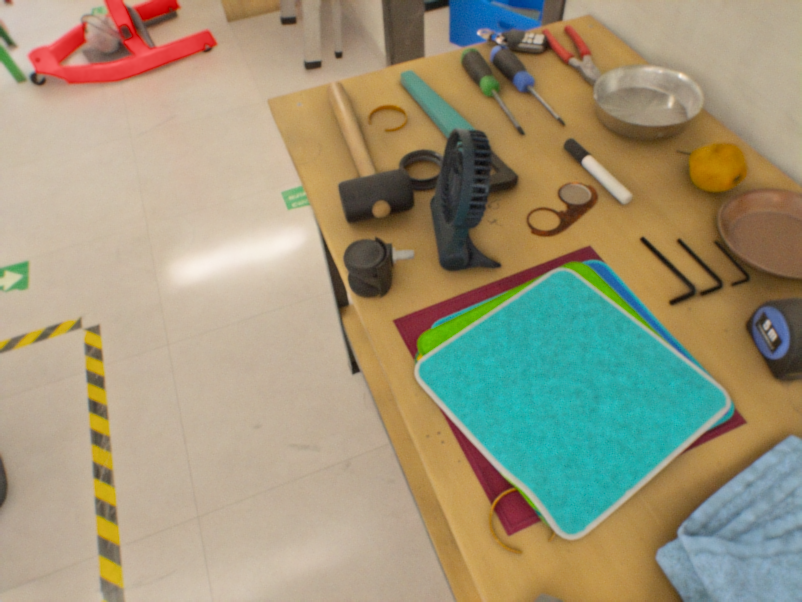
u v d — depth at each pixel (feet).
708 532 1.661
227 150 7.177
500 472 1.859
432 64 3.291
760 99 2.694
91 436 4.965
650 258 2.367
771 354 1.996
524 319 2.190
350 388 5.106
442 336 2.173
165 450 4.853
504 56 3.120
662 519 1.762
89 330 5.638
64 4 9.668
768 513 1.671
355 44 8.478
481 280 2.346
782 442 1.834
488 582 1.683
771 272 2.199
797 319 1.897
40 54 8.153
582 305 2.214
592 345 2.107
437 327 2.202
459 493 1.840
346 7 8.858
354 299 2.329
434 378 2.064
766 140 2.733
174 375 5.283
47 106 7.939
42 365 5.426
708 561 1.548
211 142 7.288
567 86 3.097
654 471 1.828
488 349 2.120
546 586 1.669
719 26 2.777
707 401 1.953
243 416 5.000
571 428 1.921
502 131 2.903
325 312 5.616
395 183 2.464
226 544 4.375
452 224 2.180
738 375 2.034
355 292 2.310
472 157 2.050
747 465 1.846
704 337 2.133
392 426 3.970
